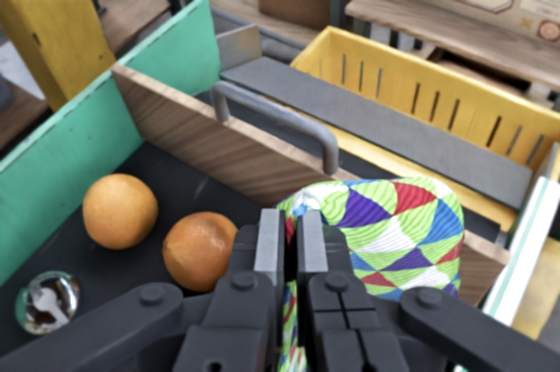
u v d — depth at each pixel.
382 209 0.150
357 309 0.090
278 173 0.416
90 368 0.075
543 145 0.853
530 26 0.894
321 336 0.076
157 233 0.482
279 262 0.108
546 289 0.413
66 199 0.505
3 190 0.426
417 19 0.960
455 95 0.897
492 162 0.571
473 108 0.893
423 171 0.972
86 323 0.084
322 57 0.993
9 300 0.445
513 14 0.897
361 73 1.138
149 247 0.473
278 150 0.389
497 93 0.830
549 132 0.824
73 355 0.076
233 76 0.644
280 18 1.309
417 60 0.888
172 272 0.403
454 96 0.900
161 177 0.525
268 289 0.096
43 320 0.406
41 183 0.464
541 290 0.414
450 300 0.092
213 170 0.495
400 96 0.987
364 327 0.085
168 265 0.404
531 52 0.886
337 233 0.131
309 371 0.100
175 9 1.728
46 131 0.443
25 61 1.231
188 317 0.095
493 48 0.896
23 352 0.075
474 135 0.941
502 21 0.922
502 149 0.922
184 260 0.392
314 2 1.201
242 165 0.446
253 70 0.673
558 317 1.183
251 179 0.457
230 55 0.657
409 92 0.963
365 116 0.611
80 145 0.489
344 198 0.145
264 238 0.119
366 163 0.538
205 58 0.608
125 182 0.440
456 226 0.162
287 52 1.861
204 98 0.599
